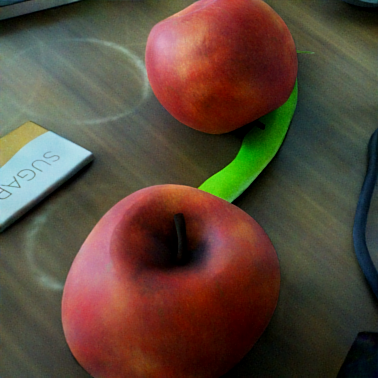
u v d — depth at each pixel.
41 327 0.247
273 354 0.256
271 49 0.294
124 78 0.349
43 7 0.372
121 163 0.308
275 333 0.262
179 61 0.286
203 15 0.289
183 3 0.407
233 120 0.301
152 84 0.302
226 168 0.311
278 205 0.309
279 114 0.342
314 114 0.360
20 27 0.360
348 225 0.309
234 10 0.291
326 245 0.298
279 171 0.324
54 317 0.250
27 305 0.252
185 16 0.291
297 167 0.329
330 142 0.347
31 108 0.321
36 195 0.280
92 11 0.383
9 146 0.296
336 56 0.402
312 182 0.324
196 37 0.285
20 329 0.245
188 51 0.285
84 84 0.340
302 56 0.395
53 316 0.250
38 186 0.284
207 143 0.328
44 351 0.241
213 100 0.290
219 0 0.294
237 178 0.304
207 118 0.297
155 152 0.317
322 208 0.313
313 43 0.407
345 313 0.275
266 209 0.306
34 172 0.288
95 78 0.344
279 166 0.327
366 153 0.346
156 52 0.292
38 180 0.286
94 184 0.296
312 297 0.277
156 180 0.305
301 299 0.276
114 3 0.392
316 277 0.285
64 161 0.296
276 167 0.326
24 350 0.240
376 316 0.277
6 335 0.243
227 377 0.247
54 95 0.330
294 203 0.312
